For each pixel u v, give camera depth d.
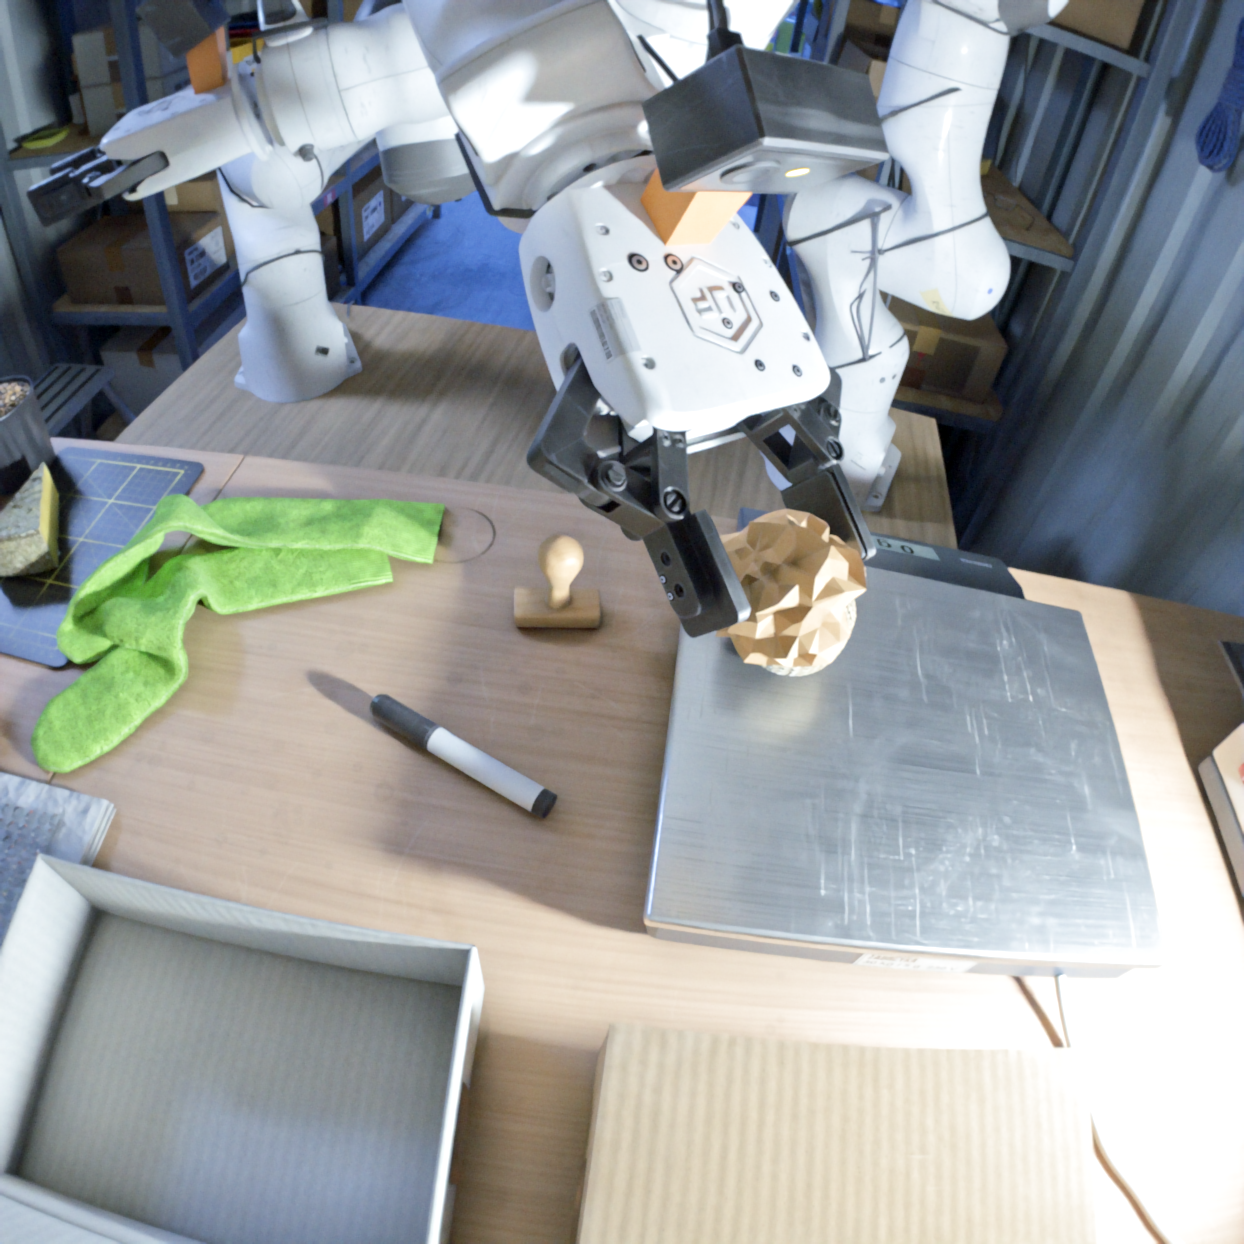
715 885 0.396
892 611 0.542
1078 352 1.401
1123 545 1.186
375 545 0.581
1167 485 1.072
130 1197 0.287
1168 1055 0.392
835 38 1.758
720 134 0.203
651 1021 0.397
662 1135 0.292
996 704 0.496
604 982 0.409
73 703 0.465
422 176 0.546
